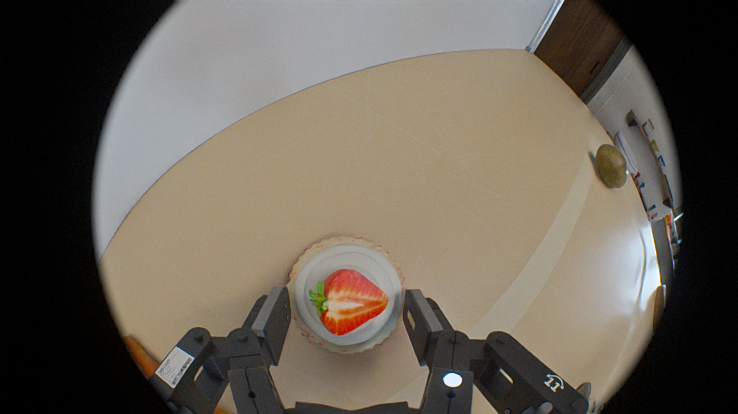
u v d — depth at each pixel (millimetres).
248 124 194
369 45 222
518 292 171
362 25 189
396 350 140
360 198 182
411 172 200
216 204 157
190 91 121
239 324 126
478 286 168
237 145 182
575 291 180
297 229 163
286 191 173
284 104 210
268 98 200
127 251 108
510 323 158
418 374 134
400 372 133
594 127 364
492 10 252
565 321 164
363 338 96
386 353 138
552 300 172
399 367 135
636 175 614
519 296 169
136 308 90
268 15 118
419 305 96
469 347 66
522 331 156
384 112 225
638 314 180
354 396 120
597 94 679
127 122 71
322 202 175
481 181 210
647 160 525
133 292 95
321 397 116
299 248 158
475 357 66
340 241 125
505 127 255
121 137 71
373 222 176
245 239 152
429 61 288
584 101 1024
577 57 869
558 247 197
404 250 171
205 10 66
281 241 157
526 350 59
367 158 198
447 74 280
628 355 139
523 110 285
